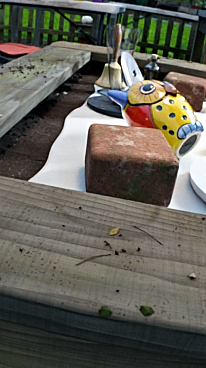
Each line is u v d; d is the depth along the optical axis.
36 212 0.273
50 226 0.260
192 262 0.244
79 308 0.198
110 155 0.396
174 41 8.142
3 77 0.626
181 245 0.260
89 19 4.003
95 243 0.250
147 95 0.539
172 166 0.404
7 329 0.247
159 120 0.529
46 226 0.259
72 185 0.458
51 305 0.199
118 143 0.424
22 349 0.256
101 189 0.411
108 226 0.270
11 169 0.480
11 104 0.495
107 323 0.199
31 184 0.309
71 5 2.032
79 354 0.248
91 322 0.200
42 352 0.254
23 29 4.947
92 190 0.412
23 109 0.520
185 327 0.194
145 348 0.204
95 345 0.241
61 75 0.712
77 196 0.301
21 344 0.253
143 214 0.290
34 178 0.461
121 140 0.433
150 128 0.487
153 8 3.687
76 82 0.943
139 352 0.238
